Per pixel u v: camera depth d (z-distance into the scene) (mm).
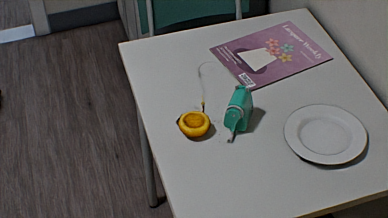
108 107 2520
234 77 1509
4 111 2519
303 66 1525
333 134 1340
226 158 1302
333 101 1431
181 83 1497
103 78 2666
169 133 1365
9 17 3078
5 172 2253
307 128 1357
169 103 1442
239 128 1354
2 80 2679
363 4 1417
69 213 2100
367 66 1471
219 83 1493
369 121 1376
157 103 1443
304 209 1190
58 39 2906
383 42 1365
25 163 2287
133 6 2312
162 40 1637
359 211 1705
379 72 1417
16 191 2181
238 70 1519
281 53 1570
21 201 2144
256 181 1250
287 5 1915
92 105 2532
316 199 1208
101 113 2493
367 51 1453
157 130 1373
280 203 1204
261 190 1231
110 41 2878
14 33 2962
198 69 1537
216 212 1192
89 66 2735
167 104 1439
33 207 2123
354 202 1211
